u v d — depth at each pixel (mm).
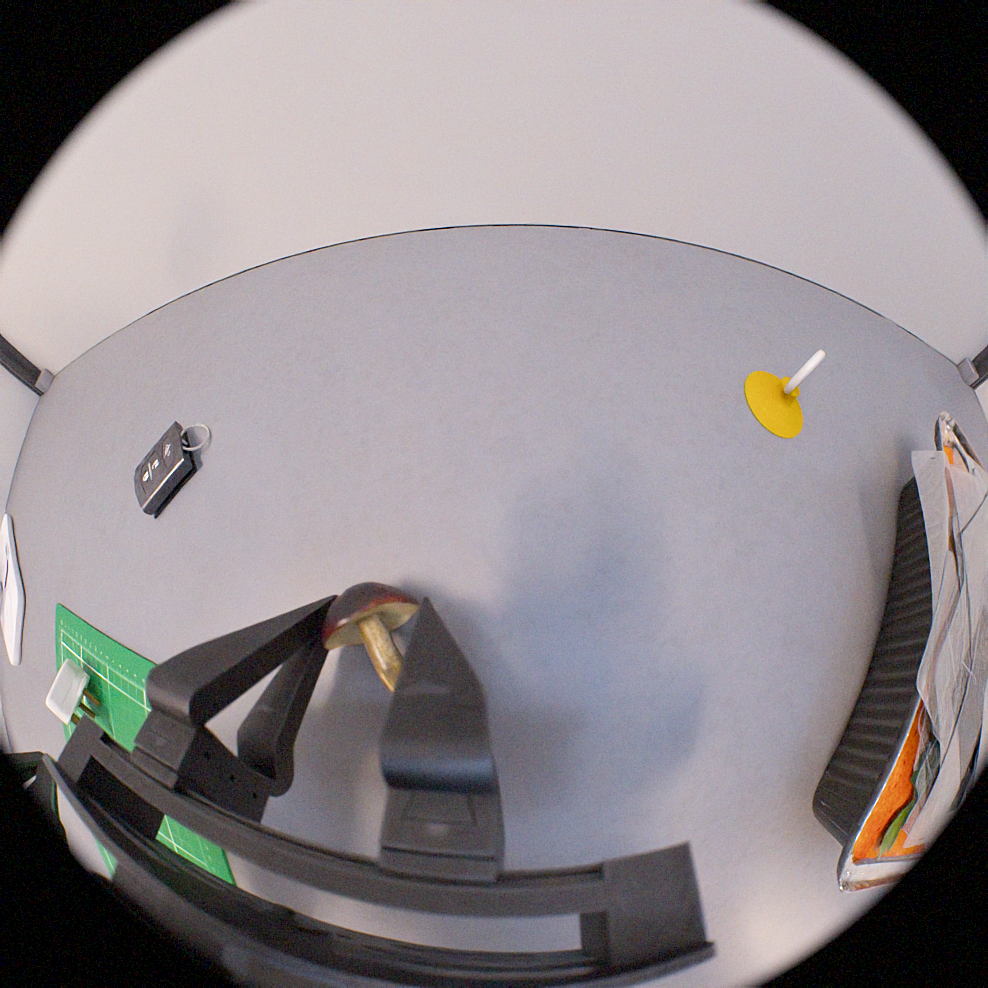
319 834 99
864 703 95
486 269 194
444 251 203
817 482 143
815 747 99
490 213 202
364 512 148
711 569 134
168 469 146
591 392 162
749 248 193
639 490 146
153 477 145
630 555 138
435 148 152
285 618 101
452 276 193
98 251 129
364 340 179
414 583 138
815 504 140
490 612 133
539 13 61
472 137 146
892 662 89
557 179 174
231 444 163
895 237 112
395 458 155
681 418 157
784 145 101
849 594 123
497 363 169
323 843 98
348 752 115
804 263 186
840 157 84
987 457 139
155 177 103
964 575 62
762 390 155
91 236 110
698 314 179
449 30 72
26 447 201
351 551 143
